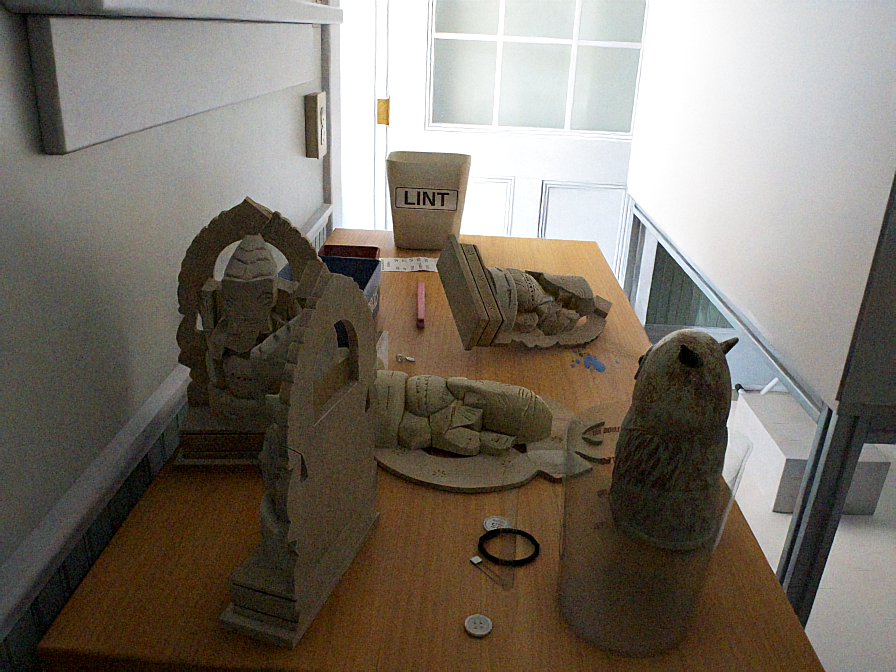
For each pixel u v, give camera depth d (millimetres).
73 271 575
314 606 524
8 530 503
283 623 502
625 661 502
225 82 852
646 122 1909
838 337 884
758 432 1908
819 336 933
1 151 474
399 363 937
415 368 925
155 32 656
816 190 958
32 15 486
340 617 530
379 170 2631
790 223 1033
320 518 510
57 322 556
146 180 698
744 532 641
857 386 870
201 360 703
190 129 800
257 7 786
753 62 1192
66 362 572
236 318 639
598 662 500
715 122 1370
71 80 522
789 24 1056
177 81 713
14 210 493
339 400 511
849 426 920
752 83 1193
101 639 497
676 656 507
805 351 970
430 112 2507
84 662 490
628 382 913
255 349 493
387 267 1301
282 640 498
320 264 473
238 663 486
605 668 495
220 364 685
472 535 624
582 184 2576
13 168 488
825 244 928
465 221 2655
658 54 1811
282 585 498
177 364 803
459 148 2543
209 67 797
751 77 1198
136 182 677
